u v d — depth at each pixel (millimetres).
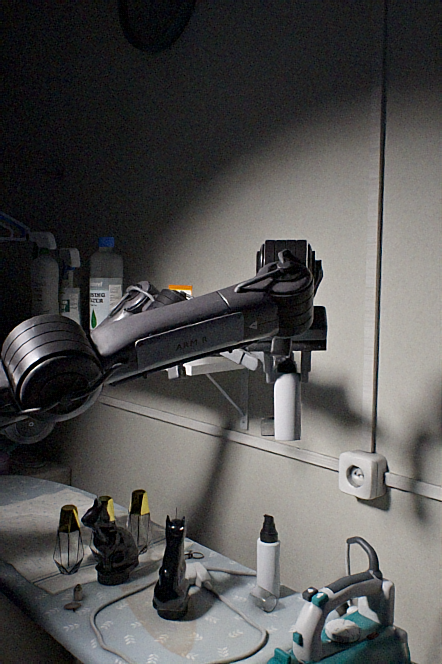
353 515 1245
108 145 1786
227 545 1520
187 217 1556
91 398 696
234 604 1133
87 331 1834
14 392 662
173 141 1577
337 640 905
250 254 1407
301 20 1266
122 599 1148
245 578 1229
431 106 1076
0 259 2341
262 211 1373
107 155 1792
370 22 1152
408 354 1136
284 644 1014
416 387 1128
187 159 1543
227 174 1445
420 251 1107
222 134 1449
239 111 1405
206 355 777
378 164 1143
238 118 1409
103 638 1027
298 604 1135
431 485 1105
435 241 1085
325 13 1222
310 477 1319
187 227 1558
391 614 952
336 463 1252
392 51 1123
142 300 1169
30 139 2118
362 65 1169
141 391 1740
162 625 1065
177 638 1028
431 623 1134
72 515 1221
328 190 1242
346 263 1222
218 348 766
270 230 1359
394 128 1129
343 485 1202
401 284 1138
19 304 2250
